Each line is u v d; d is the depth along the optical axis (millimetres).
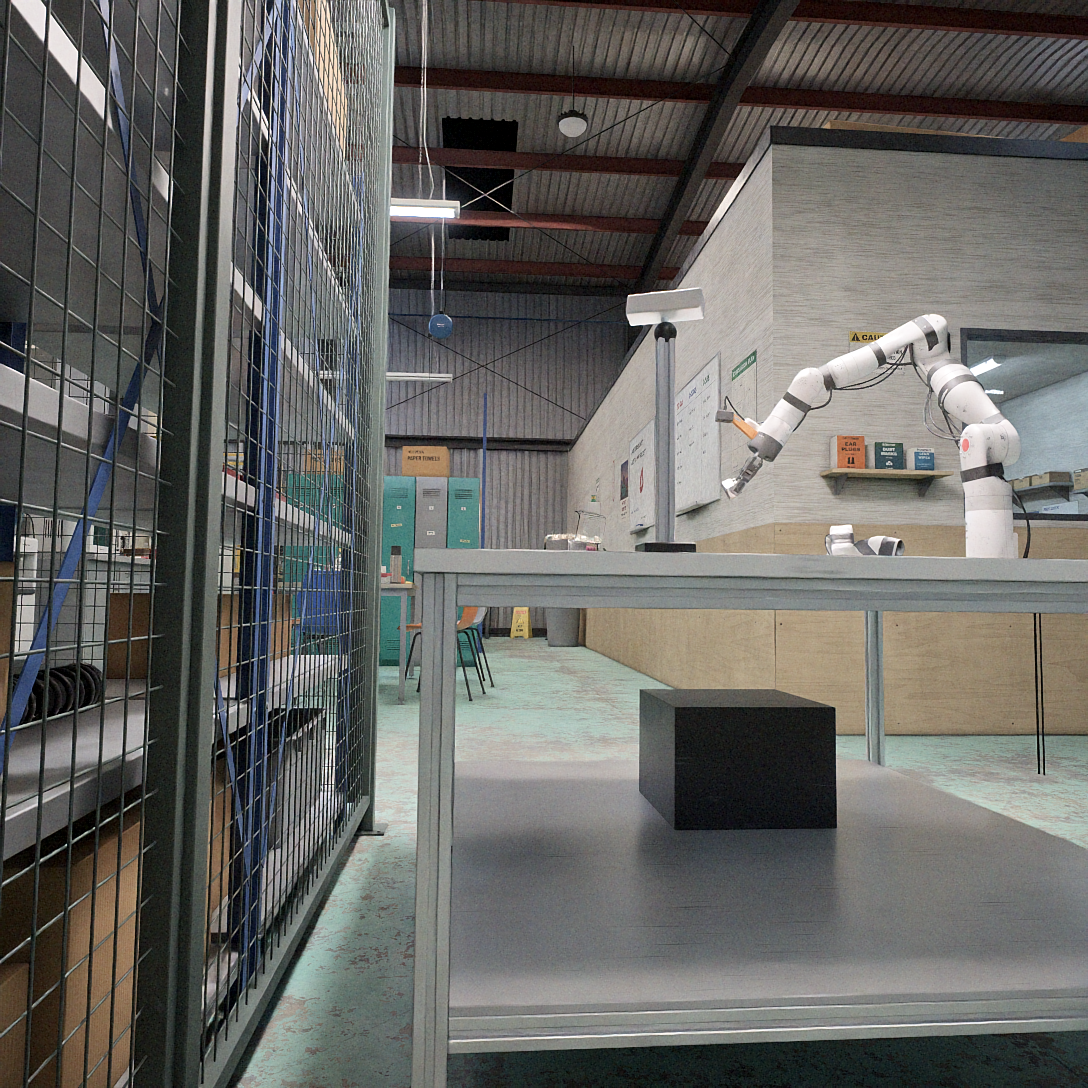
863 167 4684
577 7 8787
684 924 1214
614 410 9883
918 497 4578
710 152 10335
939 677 4512
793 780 1732
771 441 2217
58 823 762
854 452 4432
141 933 861
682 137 11011
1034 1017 1030
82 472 1022
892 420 4597
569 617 11930
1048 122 10306
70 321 1447
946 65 9649
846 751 3986
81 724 1158
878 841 1644
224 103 958
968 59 9552
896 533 4548
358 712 2551
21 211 1028
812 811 1732
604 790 2050
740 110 10457
